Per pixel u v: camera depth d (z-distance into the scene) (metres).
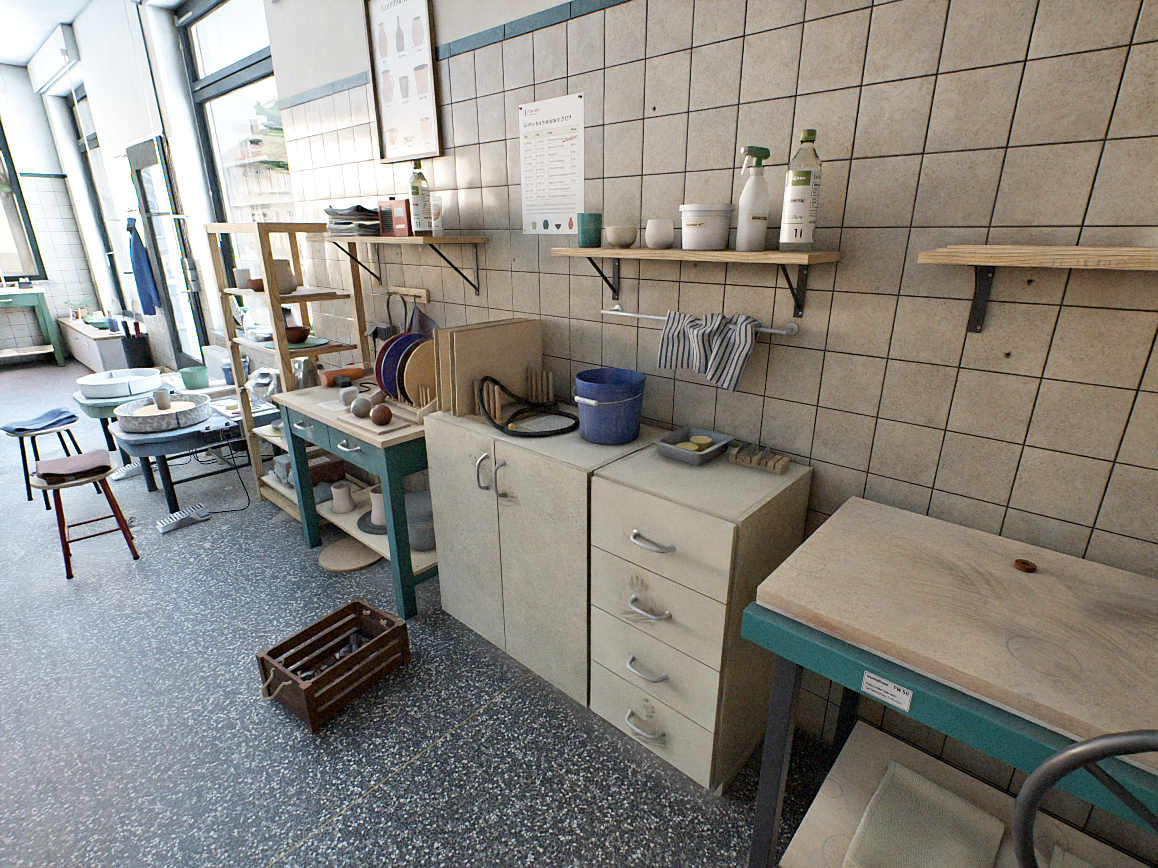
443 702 1.982
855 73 1.320
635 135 1.733
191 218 4.457
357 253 2.955
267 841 1.532
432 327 2.666
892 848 1.239
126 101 4.776
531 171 2.039
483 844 1.523
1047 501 1.281
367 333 2.895
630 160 1.765
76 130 6.771
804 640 0.998
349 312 3.164
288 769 1.737
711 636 1.430
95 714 1.937
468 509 2.022
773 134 1.471
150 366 6.050
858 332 1.454
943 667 0.882
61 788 1.680
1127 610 1.000
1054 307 1.190
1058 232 1.158
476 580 2.105
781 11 1.389
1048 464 1.263
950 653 0.900
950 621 0.974
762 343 1.631
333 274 3.177
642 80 1.674
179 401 3.588
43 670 2.133
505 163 2.114
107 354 6.031
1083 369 1.185
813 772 1.722
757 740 1.792
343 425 2.282
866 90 1.315
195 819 1.590
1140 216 1.077
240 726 1.889
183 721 1.909
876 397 1.464
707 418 1.812
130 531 3.022
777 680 1.056
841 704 1.590
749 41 1.454
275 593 2.582
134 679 2.088
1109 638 0.932
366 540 2.624
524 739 1.837
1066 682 0.842
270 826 1.571
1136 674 0.857
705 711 1.507
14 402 5.489
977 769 1.527
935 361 1.357
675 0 1.552
